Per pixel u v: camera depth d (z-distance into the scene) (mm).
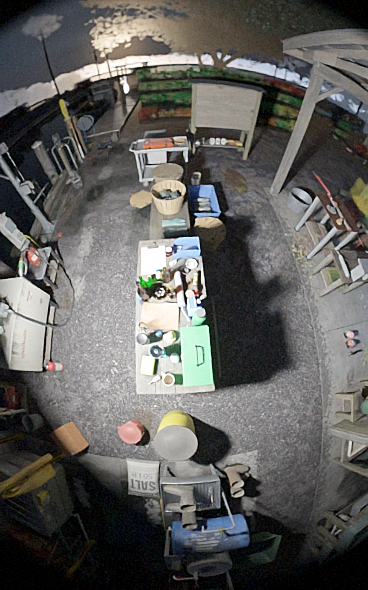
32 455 1325
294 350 2103
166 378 1271
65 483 1225
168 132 4522
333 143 5470
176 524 806
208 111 2723
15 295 1516
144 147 2575
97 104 6854
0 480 595
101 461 1522
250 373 2018
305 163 4042
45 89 14793
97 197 3260
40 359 1734
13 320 1406
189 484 1163
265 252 2703
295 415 1745
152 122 5006
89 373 2012
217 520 830
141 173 3237
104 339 2196
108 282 2514
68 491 1175
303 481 1258
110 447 1624
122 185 3384
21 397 1737
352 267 1907
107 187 3379
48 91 15683
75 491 1231
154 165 3309
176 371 1298
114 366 2062
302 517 873
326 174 3909
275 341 2166
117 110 5574
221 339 2199
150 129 4685
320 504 934
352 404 1388
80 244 2795
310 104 1449
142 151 2568
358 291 2418
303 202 3120
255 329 2238
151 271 1625
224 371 2041
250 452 1588
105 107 6563
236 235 2828
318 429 1608
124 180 3453
